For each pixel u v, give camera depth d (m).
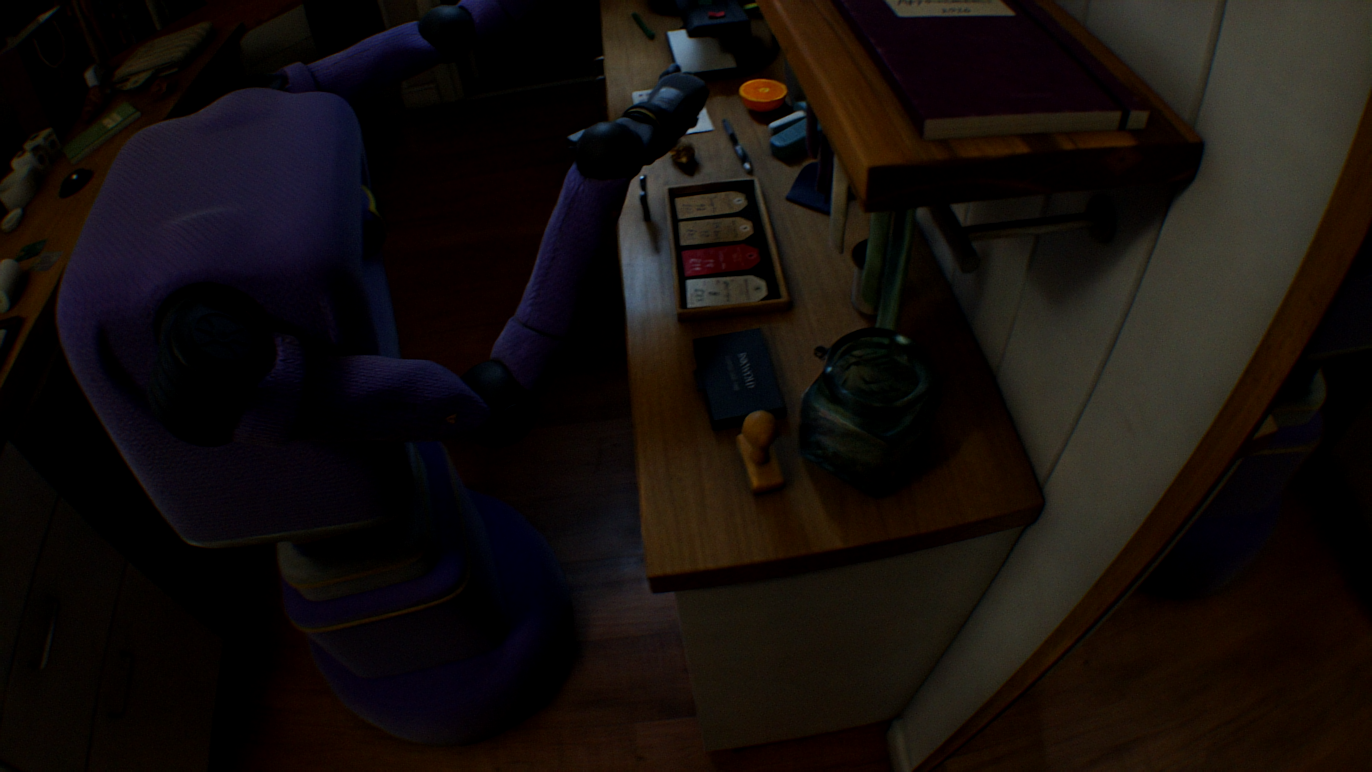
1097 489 0.541
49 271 1.078
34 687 0.783
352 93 1.013
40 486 0.942
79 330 0.588
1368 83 0.214
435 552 1.152
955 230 0.496
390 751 1.318
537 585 1.406
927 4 0.465
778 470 0.687
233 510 0.794
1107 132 0.367
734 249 0.924
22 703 0.741
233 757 1.288
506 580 1.411
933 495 0.663
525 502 1.747
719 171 1.051
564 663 1.449
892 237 0.674
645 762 1.283
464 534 1.214
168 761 1.057
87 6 2.783
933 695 1.007
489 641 1.285
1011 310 0.692
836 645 0.854
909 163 0.362
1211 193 0.364
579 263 0.786
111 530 1.498
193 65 1.648
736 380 0.768
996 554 0.723
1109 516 0.521
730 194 1.002
